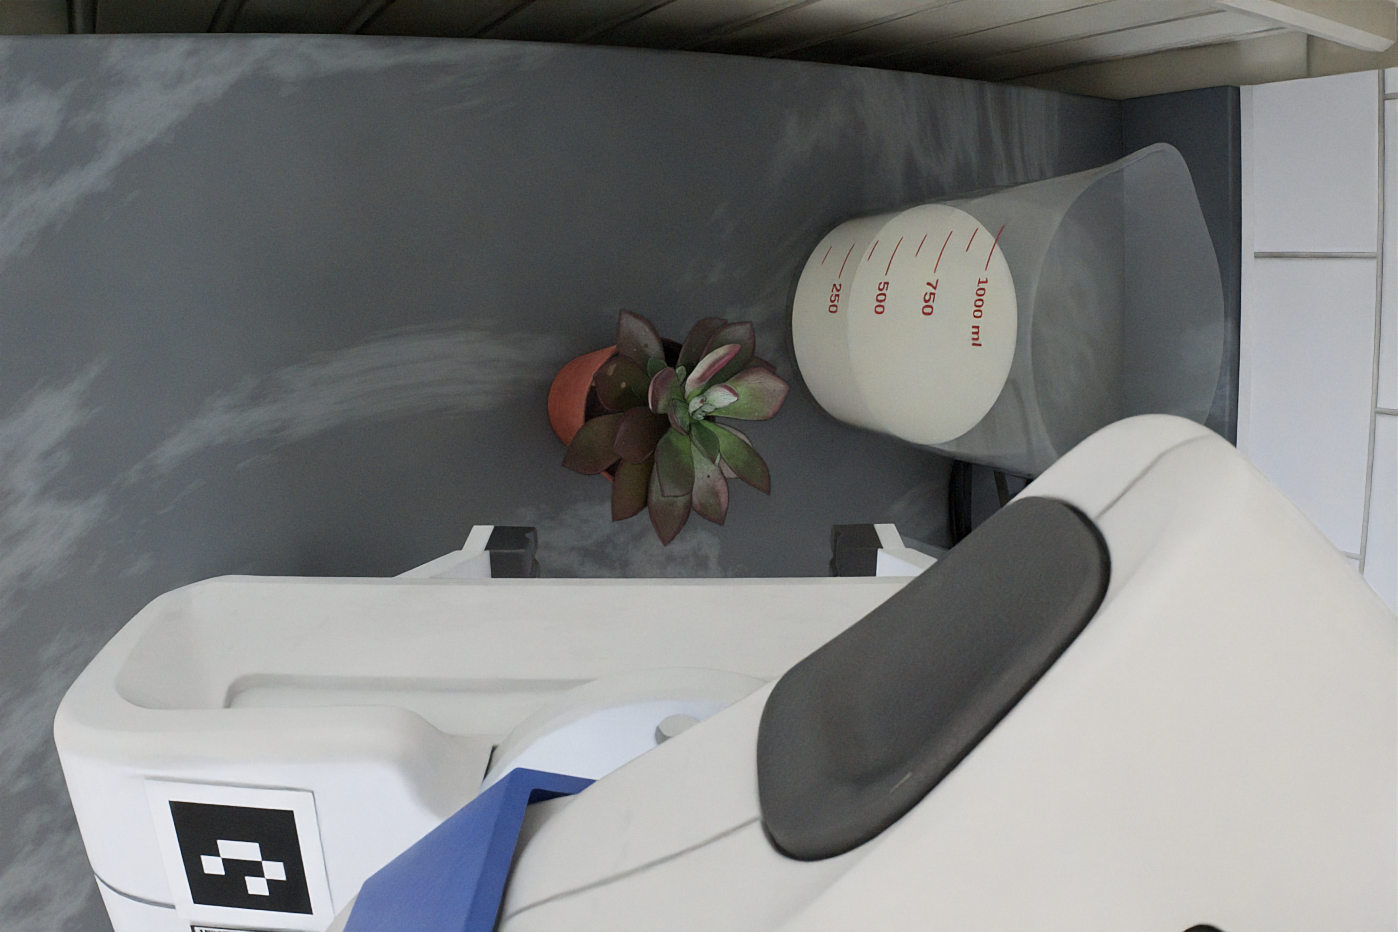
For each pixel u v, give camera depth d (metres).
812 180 0.455
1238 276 0.522
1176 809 0.065
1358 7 0.412
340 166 0.350
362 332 0.362
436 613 0.183
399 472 0.376
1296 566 0.066
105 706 0.138
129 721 0.134
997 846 0.063
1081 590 0.067
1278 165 0.497
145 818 0.131
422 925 0.081
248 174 0.334
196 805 0.130
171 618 0.174
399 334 0.369
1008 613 0.072
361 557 0.373
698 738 0.089
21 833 0.319
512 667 0.166
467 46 0.367
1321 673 0.067
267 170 0.337
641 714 0.135
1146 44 0.528
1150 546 0.066
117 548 0.327
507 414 0.395
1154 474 0.071
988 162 0.510
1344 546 0.495
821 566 0.486
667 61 0.410
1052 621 0.067
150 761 0.129
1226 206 0.514
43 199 0.301
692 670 0.139
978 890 0.063
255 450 0.348
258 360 0.344
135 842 0.133
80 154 0.305
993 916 0.063
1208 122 0.515
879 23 0.489
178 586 0.339
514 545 0.233
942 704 0.071
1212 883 0.067
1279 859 0.068
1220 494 0.065
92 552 0.323
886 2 0.442
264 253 0.340
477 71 0.370
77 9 0.355
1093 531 0.075
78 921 0.332
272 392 0.348
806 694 0.082
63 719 0.137
